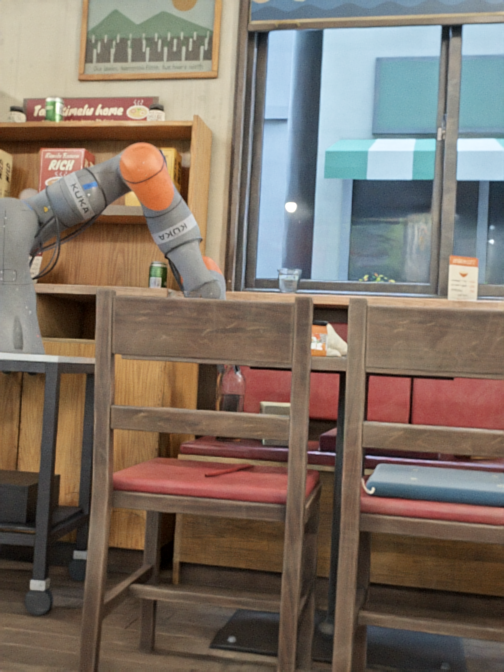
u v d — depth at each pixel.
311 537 1.846
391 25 2.860
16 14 3.198
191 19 3.040
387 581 2.357
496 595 2.295
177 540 2.491
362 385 1.431
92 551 1.541
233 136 2.984
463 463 2.326
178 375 2.718
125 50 3.088
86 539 2.468
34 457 2.635
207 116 3.017
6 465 2.653
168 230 2.389
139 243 3.025
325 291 2.937
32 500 2.232
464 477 1.643
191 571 2.506
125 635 2.004
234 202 2.943
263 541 2.436
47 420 2.134
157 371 2.563
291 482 1.483
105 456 1.544
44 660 1.811
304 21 2.934
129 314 1.518
